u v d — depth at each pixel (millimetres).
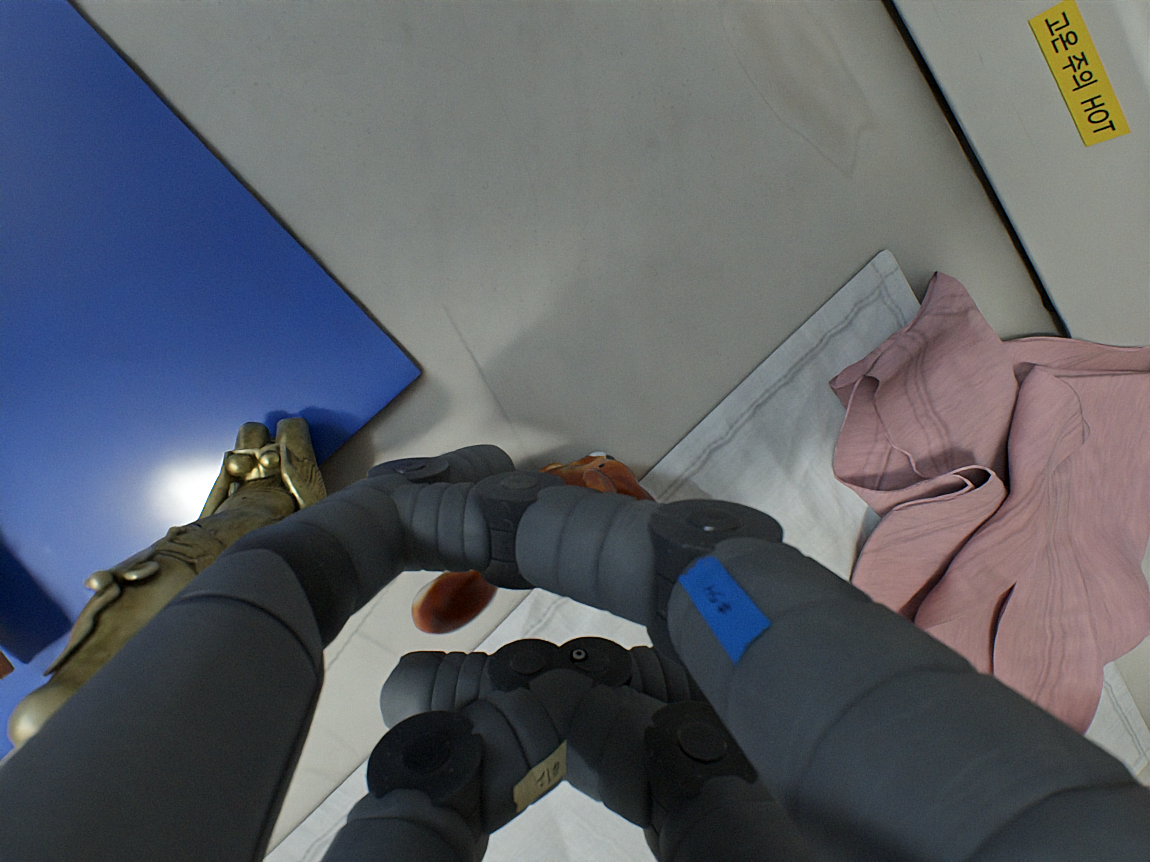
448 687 89
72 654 58
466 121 143
